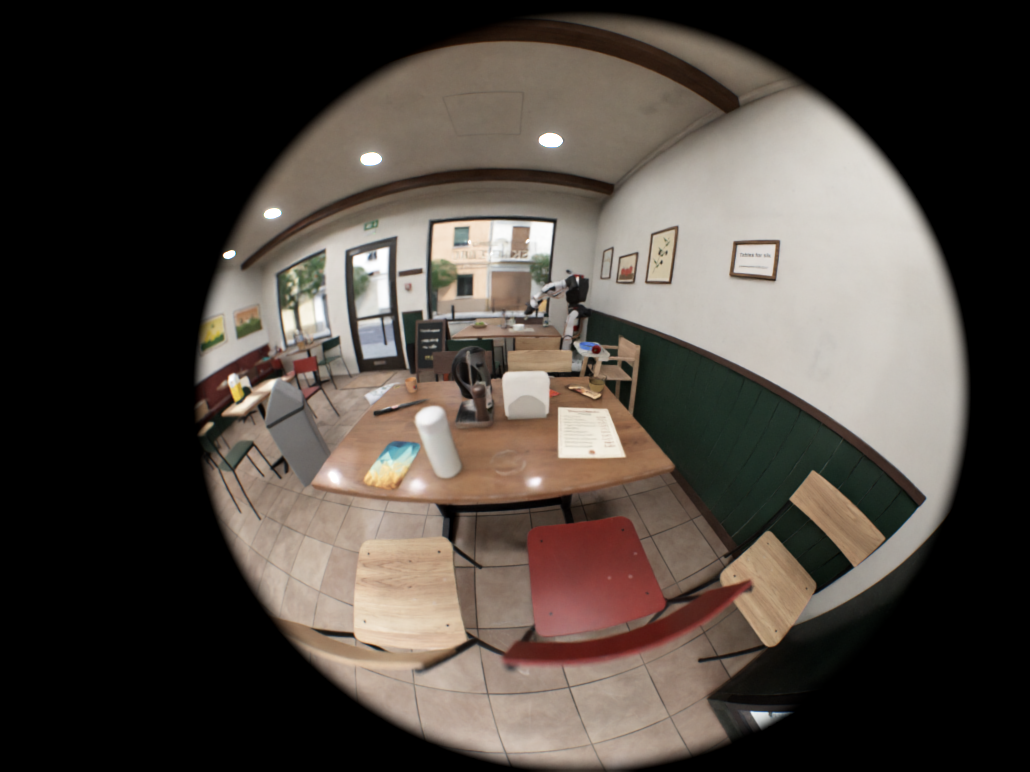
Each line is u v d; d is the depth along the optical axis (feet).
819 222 1.119
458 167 4.269
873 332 0.897
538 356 4.834
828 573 0.926
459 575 2.289
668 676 0.987
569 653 0.547
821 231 1.158
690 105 1.373
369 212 4.788
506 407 2.437
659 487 4.617
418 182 4.123
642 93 1.374
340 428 4.405
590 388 3.460
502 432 2.265
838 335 1.403
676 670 1.055
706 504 3.749
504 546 2.993
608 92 1.490
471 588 2.148
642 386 6.371
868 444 0.989
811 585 0.936
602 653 0.521
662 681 0.927
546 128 2.924
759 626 0.809
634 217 5.740
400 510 2.998
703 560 2.826
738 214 2.391
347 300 6.449
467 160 3.971
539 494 1.614
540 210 7.844
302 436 2.188
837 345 1.439
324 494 2.344
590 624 1.188
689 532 3.447
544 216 8.051
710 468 3.771
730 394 3.351
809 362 1.890
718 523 3.329
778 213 1.674
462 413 2.466
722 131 1.590
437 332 7.868
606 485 1.801
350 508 2.470
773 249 2.027
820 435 1.701
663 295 5.072
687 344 4.354
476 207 6.912
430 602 1.052
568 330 8.362
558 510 3.890
